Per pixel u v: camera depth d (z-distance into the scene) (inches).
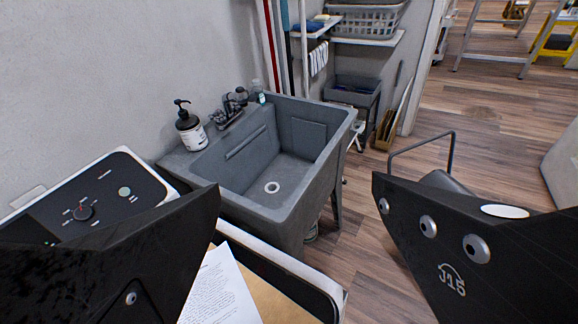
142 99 31.10
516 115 86.74
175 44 32.76
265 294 16.94
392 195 3.29
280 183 46.96
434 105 96.49
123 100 29.22
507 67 112.73
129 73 28.95
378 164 76.22
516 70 109.88
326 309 16.10
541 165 67.50
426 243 2.69
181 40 33.32
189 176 32.09
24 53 21.33
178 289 2.90
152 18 29.39
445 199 2.48
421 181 47.21
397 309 47.42
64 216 20.83
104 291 1.98
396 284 50.68
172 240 2.82
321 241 59.39
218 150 37.76
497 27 150.68
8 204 23.20
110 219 22.29
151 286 2.48
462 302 2.26
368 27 60.38
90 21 24.54
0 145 21.67
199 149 35.48
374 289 50.42
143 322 2.37
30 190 24.28
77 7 23.42
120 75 28.20
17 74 21.33
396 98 78.22
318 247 58.34
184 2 32.18
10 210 23.44
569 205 55.37
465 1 200.40
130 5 27.08
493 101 94.36
